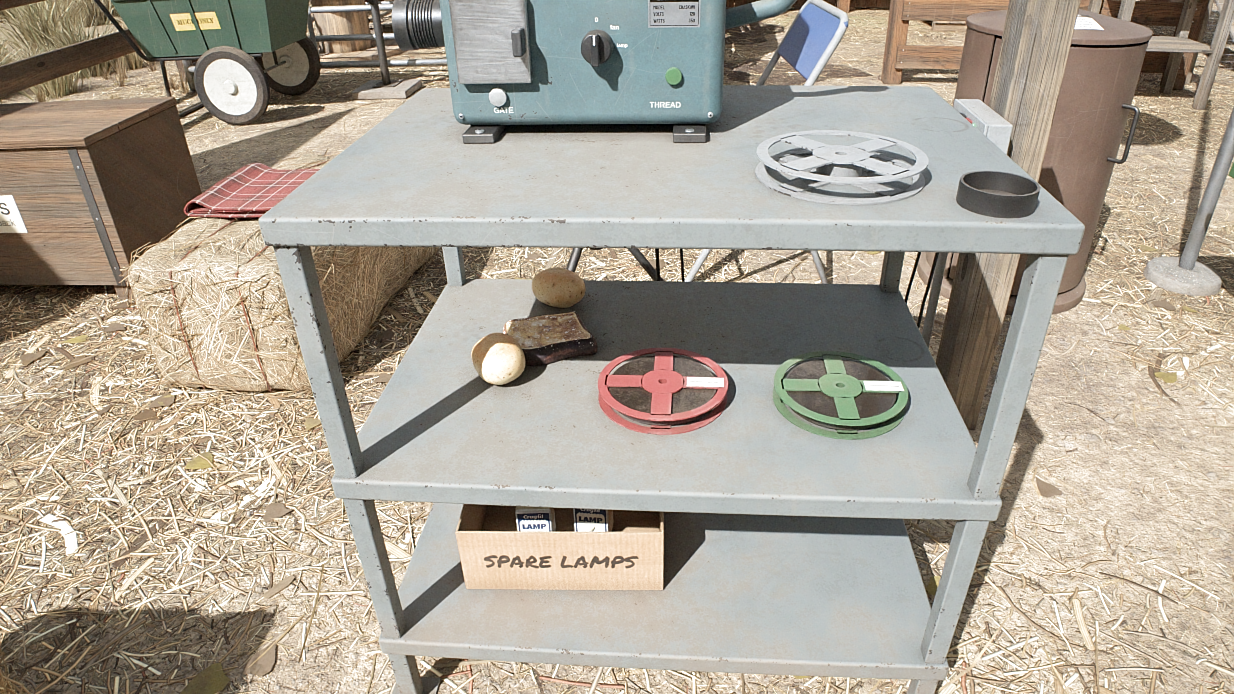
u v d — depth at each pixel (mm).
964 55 2075
